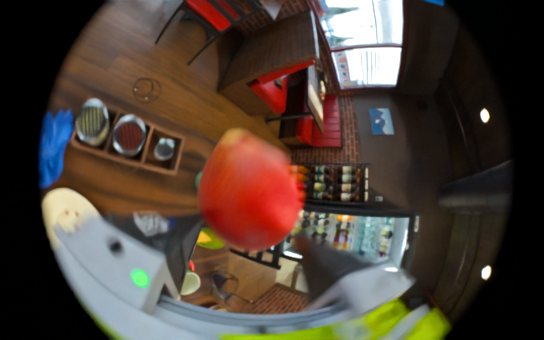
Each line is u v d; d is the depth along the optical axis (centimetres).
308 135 220.1
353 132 217.3
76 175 7.5
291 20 98.4
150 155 23.6
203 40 91.3
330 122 231.0
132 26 28.5
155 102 69.8
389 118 186.1
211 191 6.4
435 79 103.2
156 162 25.0
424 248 111.8
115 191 16.2
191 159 34.3
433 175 130.3
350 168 176.5
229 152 6.9
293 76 215.7
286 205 7.0
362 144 206.7
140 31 37.1
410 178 153.7
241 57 118.4
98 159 12.6
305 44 75.9
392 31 81.1
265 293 189.1
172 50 68.9
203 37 90.1
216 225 6.4
